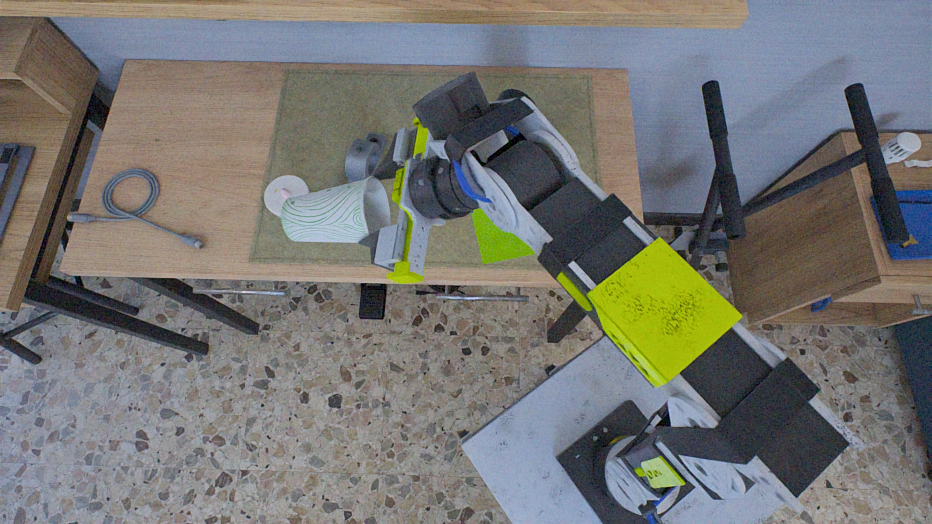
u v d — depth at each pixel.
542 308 1.582
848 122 1.137
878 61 0.955
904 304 1.395
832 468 1.419
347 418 1.471
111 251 0.863
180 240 0.870
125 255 0.861
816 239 1.218
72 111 0.961
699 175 1.382
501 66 0.997
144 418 1.474
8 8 0.542
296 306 1.588
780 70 0.986
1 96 0.975
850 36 0.899
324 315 1.577
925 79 0.998
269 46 0.963
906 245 1.040
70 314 1.010
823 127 1.158
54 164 0.923
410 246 0.496
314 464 1.429
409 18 0.540
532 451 0.732
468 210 0.483
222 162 0.922
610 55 0.960
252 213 0.887
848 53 0.938
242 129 0.947
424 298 1.595
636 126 1.175
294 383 1.506
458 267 0.848
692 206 1.565
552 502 0.709
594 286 0.344
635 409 0.737
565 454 0.716
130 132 0.946
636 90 1.054
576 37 0.920
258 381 1.509
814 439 0.300
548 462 0.726
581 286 0.345
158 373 1.518
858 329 1.554
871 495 1.395
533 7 0.528
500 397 1.489
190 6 0.533
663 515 0.689
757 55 0.949
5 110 0.964
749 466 0.302
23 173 0.910
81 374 1.518
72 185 1.035
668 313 0.332
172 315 1.580
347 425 1.465
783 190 1.012
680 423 0.341
